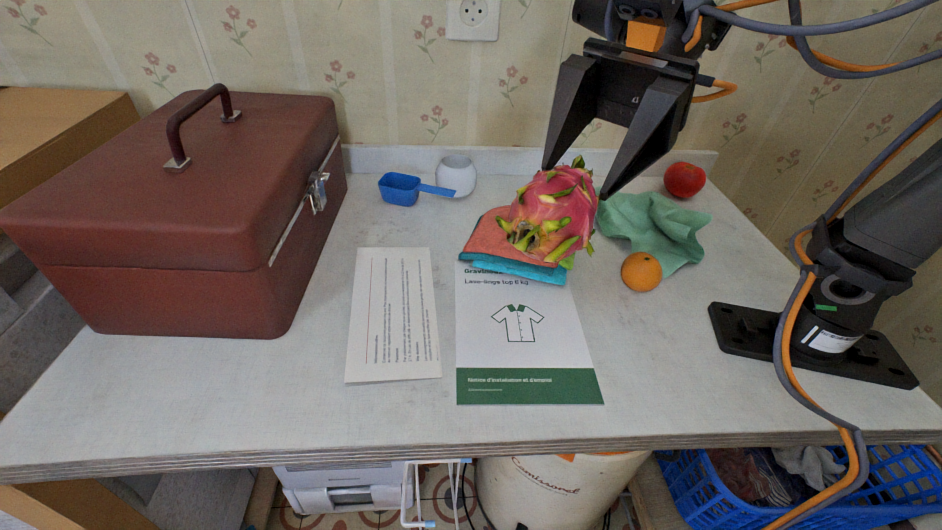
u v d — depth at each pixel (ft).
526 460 2.460
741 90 2.290
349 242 1.941
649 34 1.119
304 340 1.510
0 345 1.439
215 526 2.809
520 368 1.454
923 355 3.313
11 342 1.473
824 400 1.431
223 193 1.302
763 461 3.663
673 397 1.408
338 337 1.528
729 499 2.834
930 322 3.267
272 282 1.366
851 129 2.493
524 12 1.973
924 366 3.309
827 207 2.873
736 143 2.502
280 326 1.473
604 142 2.443
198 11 1.892
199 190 1.308
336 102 2.194
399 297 1.673
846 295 1.326
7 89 1.884
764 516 2.915
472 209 2.194
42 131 1.613
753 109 2.367
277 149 1.535
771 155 2.573
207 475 2.700
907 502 3.178
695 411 1.372
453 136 2.361
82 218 1.173
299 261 1.593
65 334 1.673
